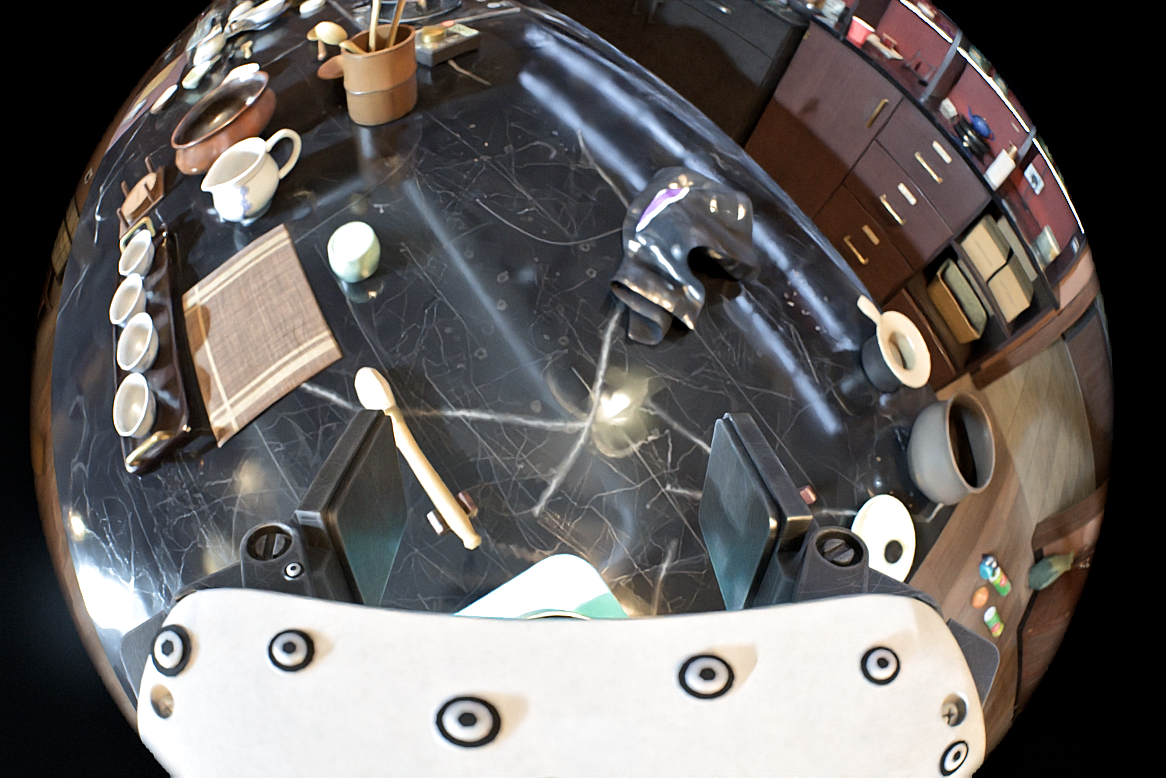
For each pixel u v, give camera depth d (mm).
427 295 414
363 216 433
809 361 452
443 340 402
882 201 1196
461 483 367
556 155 492
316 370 374
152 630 52
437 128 486
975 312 1302
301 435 358
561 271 440
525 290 428
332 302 399
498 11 601
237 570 69
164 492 315
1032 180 783
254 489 336
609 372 414
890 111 981
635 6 1406
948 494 371
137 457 279
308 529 76
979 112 879
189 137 398
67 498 267
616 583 359
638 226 442
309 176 443
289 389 364
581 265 446
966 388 1603
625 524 375
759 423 421
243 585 60
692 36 1362
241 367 363
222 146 379
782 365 445
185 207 411
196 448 335
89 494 285
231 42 571
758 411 424
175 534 306
